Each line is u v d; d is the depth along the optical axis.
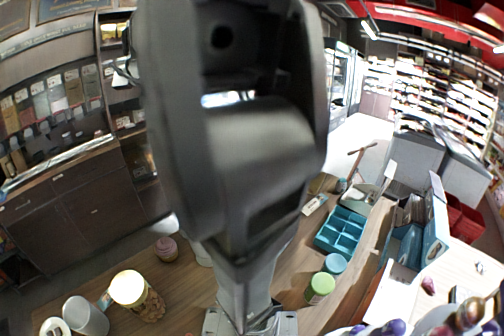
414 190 1.619
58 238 0.929
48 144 1.049
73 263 1.099
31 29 0.523
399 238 0.438
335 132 3.830
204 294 0.358
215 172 0.064
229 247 0.087
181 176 0.057
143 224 1.613
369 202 0.551
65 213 0.959
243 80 0.094
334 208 0.553
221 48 0.091
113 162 1.181
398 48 3.940
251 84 0.098
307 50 0.079
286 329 0.273
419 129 2.289
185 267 0.418
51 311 0.208
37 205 0.764
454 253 0.369
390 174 0.464
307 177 0.101
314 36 0.076
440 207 0.299
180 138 0.054
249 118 0.080
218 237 0.096
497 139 1.396
